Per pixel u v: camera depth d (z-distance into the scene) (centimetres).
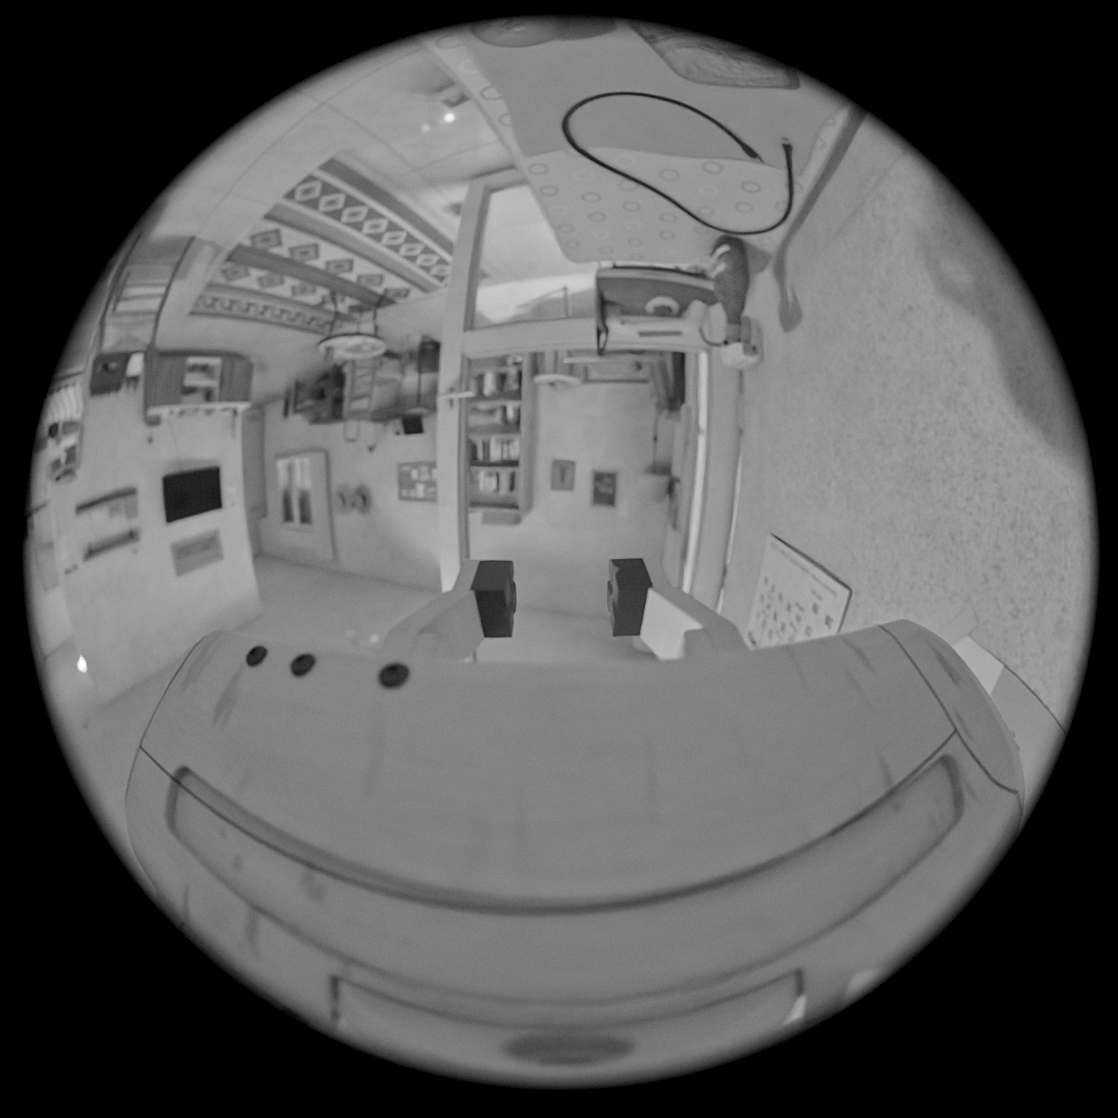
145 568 125.8
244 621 248.0
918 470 16.8
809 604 37.0
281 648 5.2
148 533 128.3
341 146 29.3
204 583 197.7
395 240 106.7
